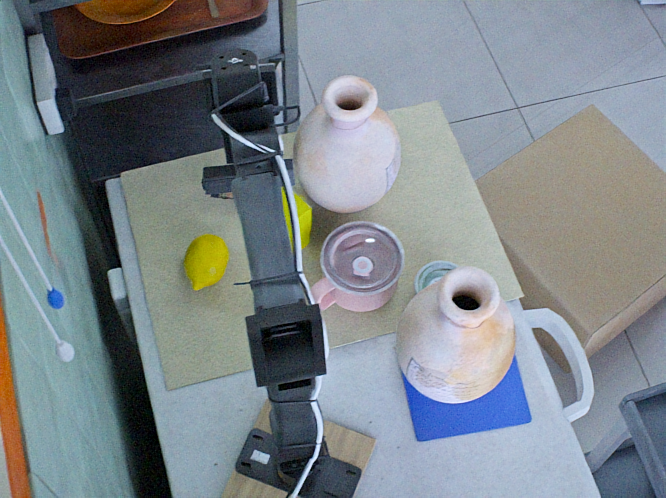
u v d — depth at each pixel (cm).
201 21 179.6
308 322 107.6
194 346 156.0
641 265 233.0
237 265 163.8
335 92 148.4
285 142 177.0
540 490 144.9
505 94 292.7
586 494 144.5
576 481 145.6
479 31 306.0
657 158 281.6
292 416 122.7
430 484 145.3
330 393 152.7
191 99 203.8
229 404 151.4
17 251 100.6
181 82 175.2
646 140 284.9
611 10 312.4
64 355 89.9
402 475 146.0
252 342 106.0
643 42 305.4
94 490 110.9
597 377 245.6
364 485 145.1
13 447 77.1
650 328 252.9
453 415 150.6
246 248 110.7
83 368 130.0
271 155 112.8
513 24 307.7
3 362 82.0
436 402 151.7
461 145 282.5
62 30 176.3
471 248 166.2
